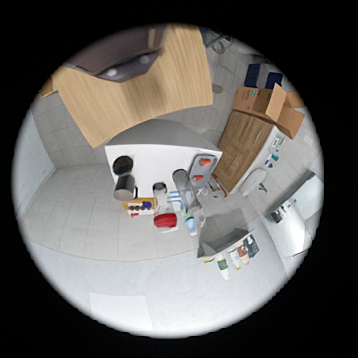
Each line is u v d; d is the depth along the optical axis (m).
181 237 0.661
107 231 0.582
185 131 0.585
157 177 0.444
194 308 0.246
